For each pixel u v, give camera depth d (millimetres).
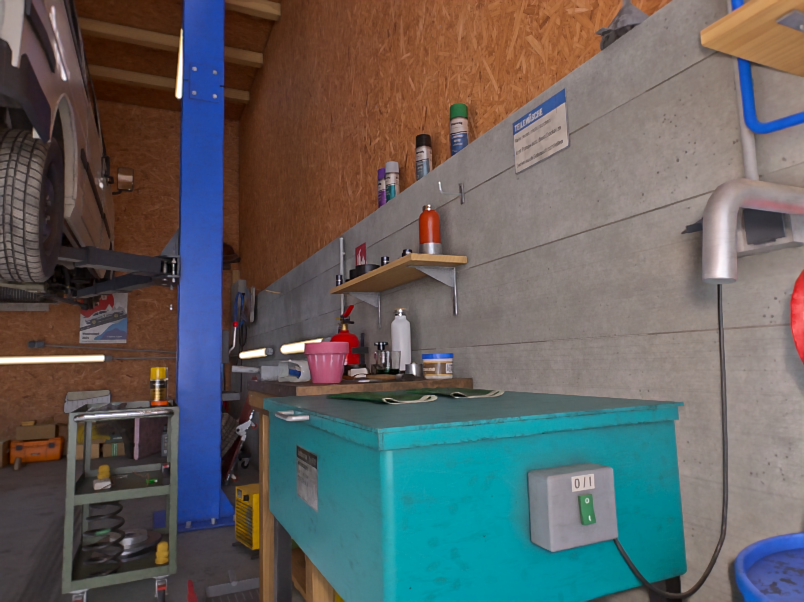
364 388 1574
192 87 3664
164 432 6029
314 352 1686
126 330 6642
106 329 6553
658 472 896
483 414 825
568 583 797
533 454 798
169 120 7140
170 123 7140
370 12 2921
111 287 4058
